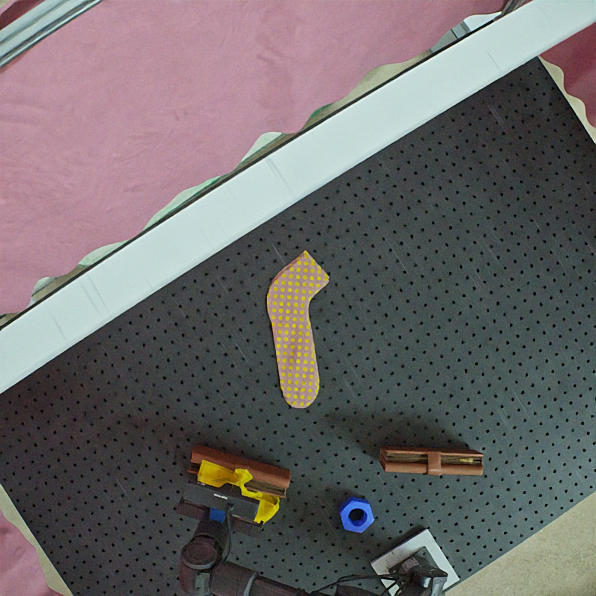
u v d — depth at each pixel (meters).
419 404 1.496
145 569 1.485
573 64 1.449
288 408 1.495
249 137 1.423
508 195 1.509
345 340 1.500
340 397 1.496
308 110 1.443
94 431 1.494
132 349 1.499
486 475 1.495
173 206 1.821
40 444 1.493
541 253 1.505
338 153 0.531
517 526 1.487
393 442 1.493
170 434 1.505
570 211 1.508
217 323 1.501
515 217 1.510
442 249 1.505
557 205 1.508
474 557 1.485
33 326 0.528
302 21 0.963
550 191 1.509
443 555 1.472
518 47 0.534
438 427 1.494
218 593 1.139
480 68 0.533
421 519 1.488
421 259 1.505
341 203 1.508
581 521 2.371
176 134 1.137
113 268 0.529
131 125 0.994
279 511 1.489
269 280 1.504
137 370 1.498
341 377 1.497
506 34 0.534
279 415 1.497
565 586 2.364
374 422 1.495
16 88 0.682
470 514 1.488
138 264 0.529
